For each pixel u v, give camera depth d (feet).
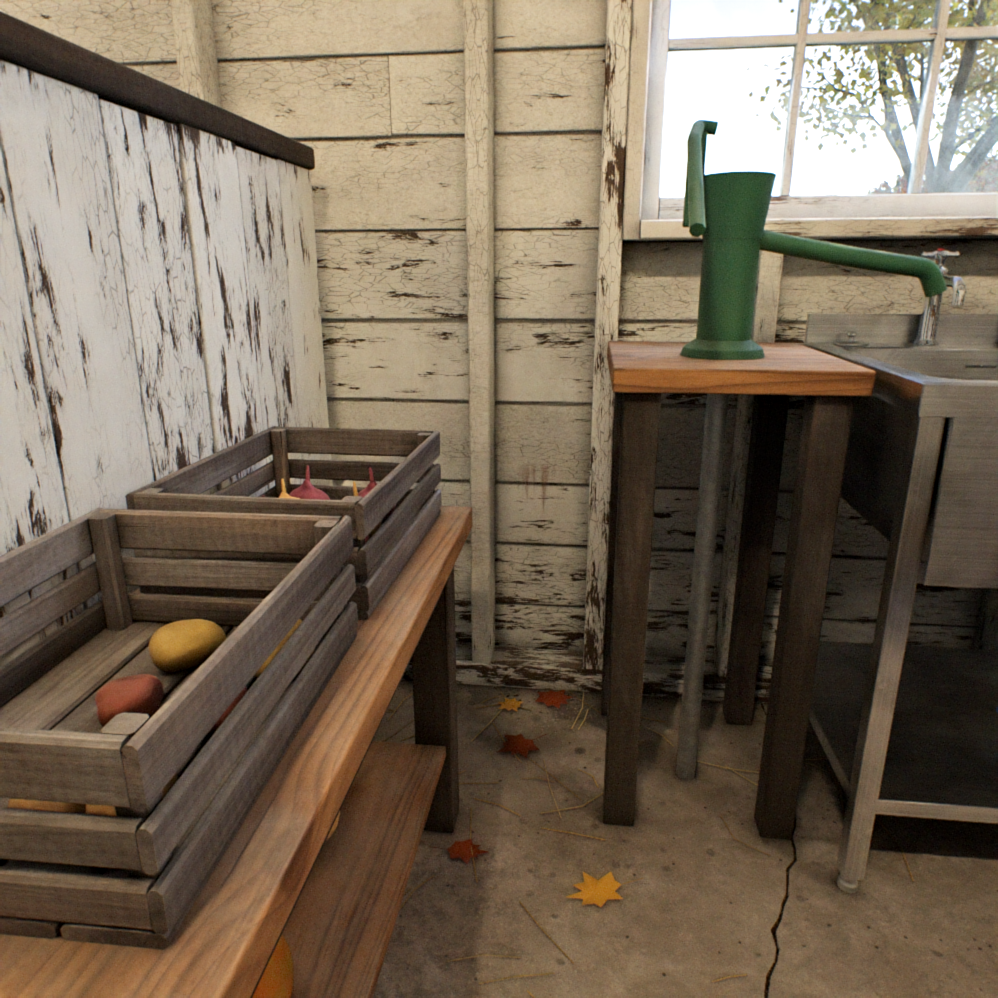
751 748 5.601
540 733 5.789
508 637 6.644
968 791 4.153
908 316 5.107
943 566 3.611
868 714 3.968
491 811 4.954
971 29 4.910
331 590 2.529
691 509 6.092
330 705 2.400
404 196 5.640
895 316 5.117
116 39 5.566
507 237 5.639
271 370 4.786
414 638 3.000
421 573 3.447
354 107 5.501
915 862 4.519
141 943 1.539
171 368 3.652
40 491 2.785
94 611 2.753
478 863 4.519
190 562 2.786
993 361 4.863
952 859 4.541
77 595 2.655
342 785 2.137
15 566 2.354
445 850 4.621
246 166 4.347
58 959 1.515
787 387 3.819
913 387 3.465
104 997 1.436
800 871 4.453
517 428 6.066
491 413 5.826
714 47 5.126
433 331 5.924
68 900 1.524
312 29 5.386
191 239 3.791
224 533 2.728
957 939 3.998
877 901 4.240
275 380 4.852
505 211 5.583
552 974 3.805
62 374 2.889
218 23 5.448
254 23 5.420
